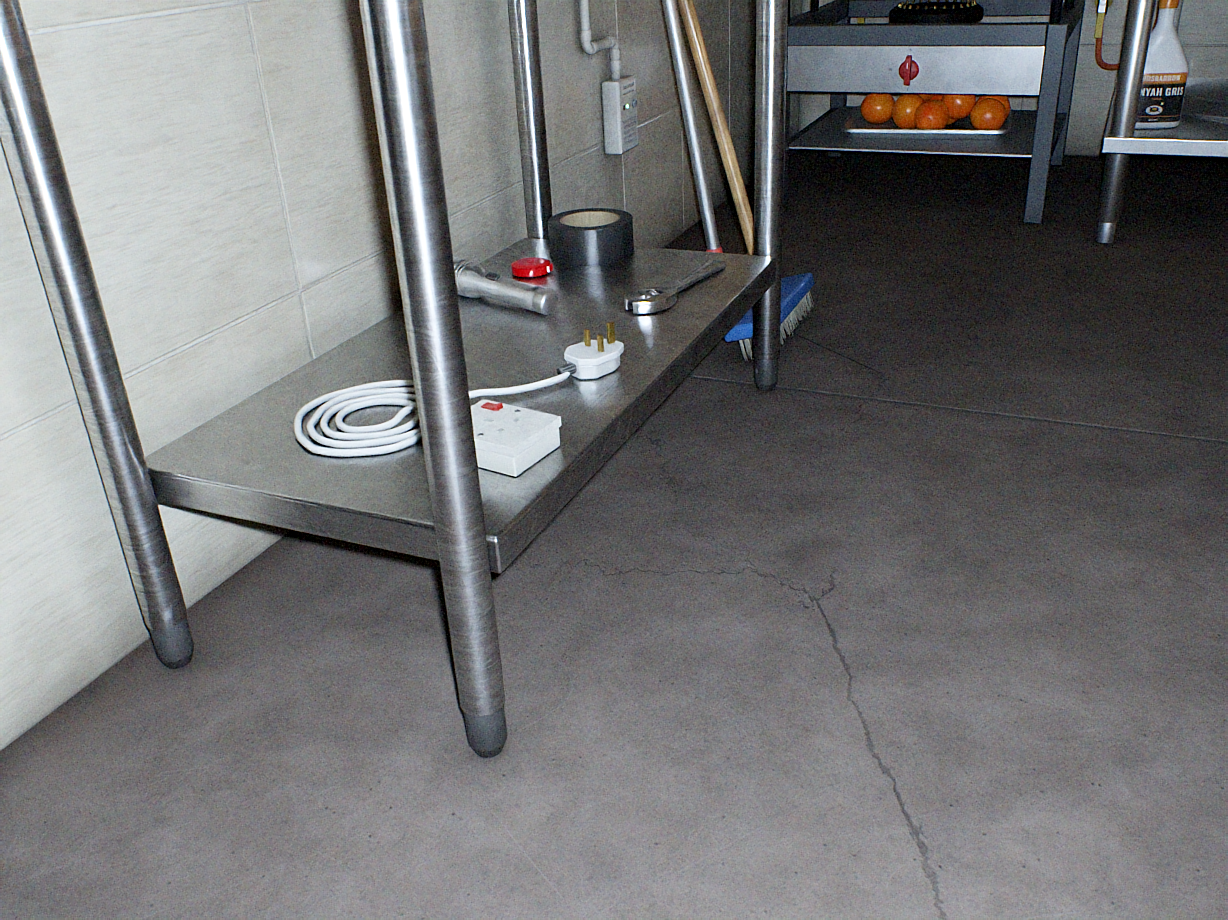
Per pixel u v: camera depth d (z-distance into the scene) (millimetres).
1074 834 816
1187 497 1242
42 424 946
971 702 952
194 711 993
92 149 952
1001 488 1281
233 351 1145
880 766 888
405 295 733
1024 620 1052
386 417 1058
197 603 1149
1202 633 1021
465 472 792
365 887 804
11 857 847
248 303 1155
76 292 874
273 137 1153
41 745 962
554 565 1181
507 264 1485
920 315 1802
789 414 1489
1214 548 1147
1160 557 1137
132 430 944
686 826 841
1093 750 892
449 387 759
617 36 1877
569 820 853
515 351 1196
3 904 807
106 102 958
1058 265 1996
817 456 1376
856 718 941
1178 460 1320
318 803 883
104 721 987
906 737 917
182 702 1005
